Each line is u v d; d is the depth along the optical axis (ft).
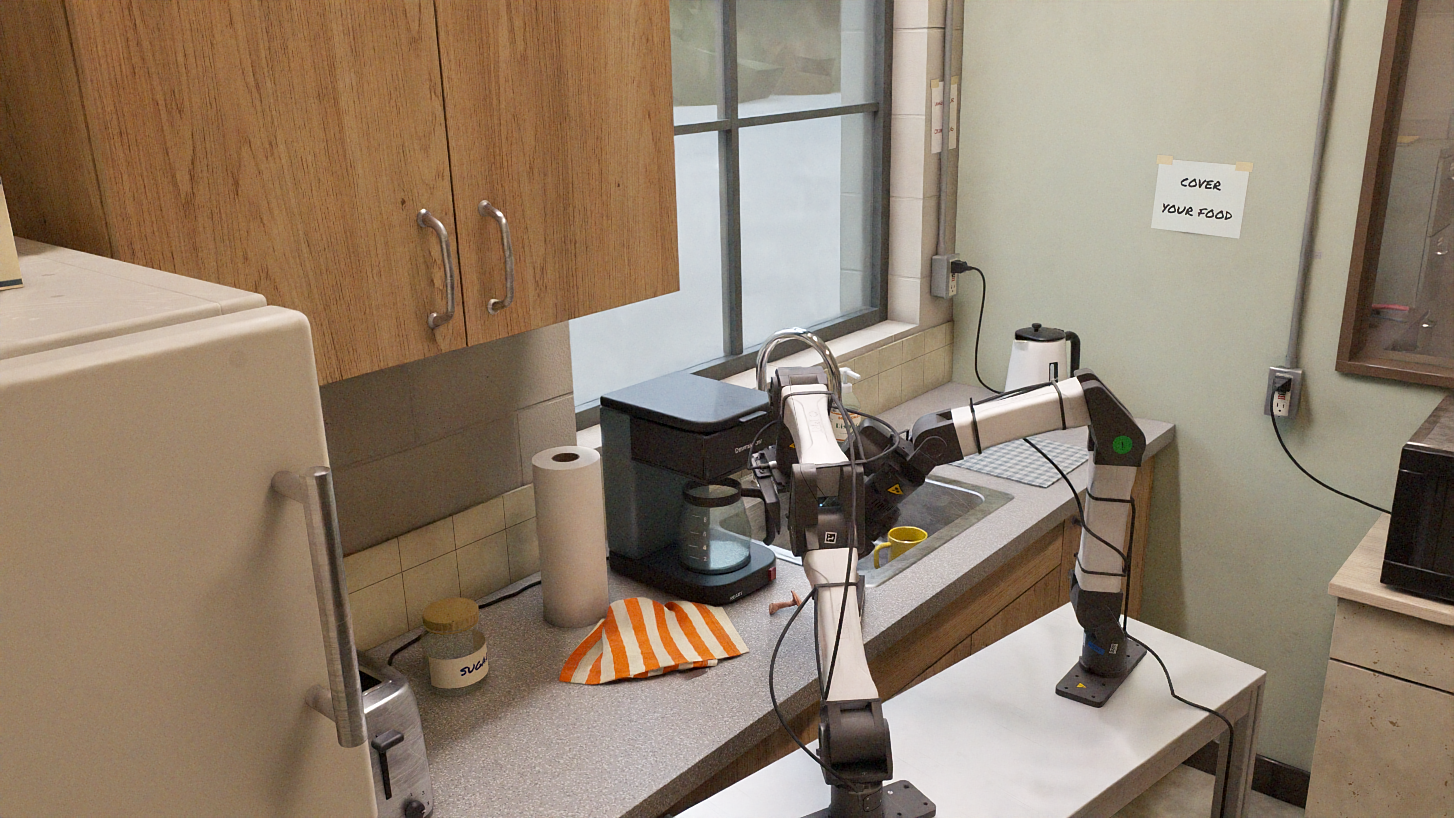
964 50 9.607
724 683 5.740
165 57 3.788
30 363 2.396
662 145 5.608
